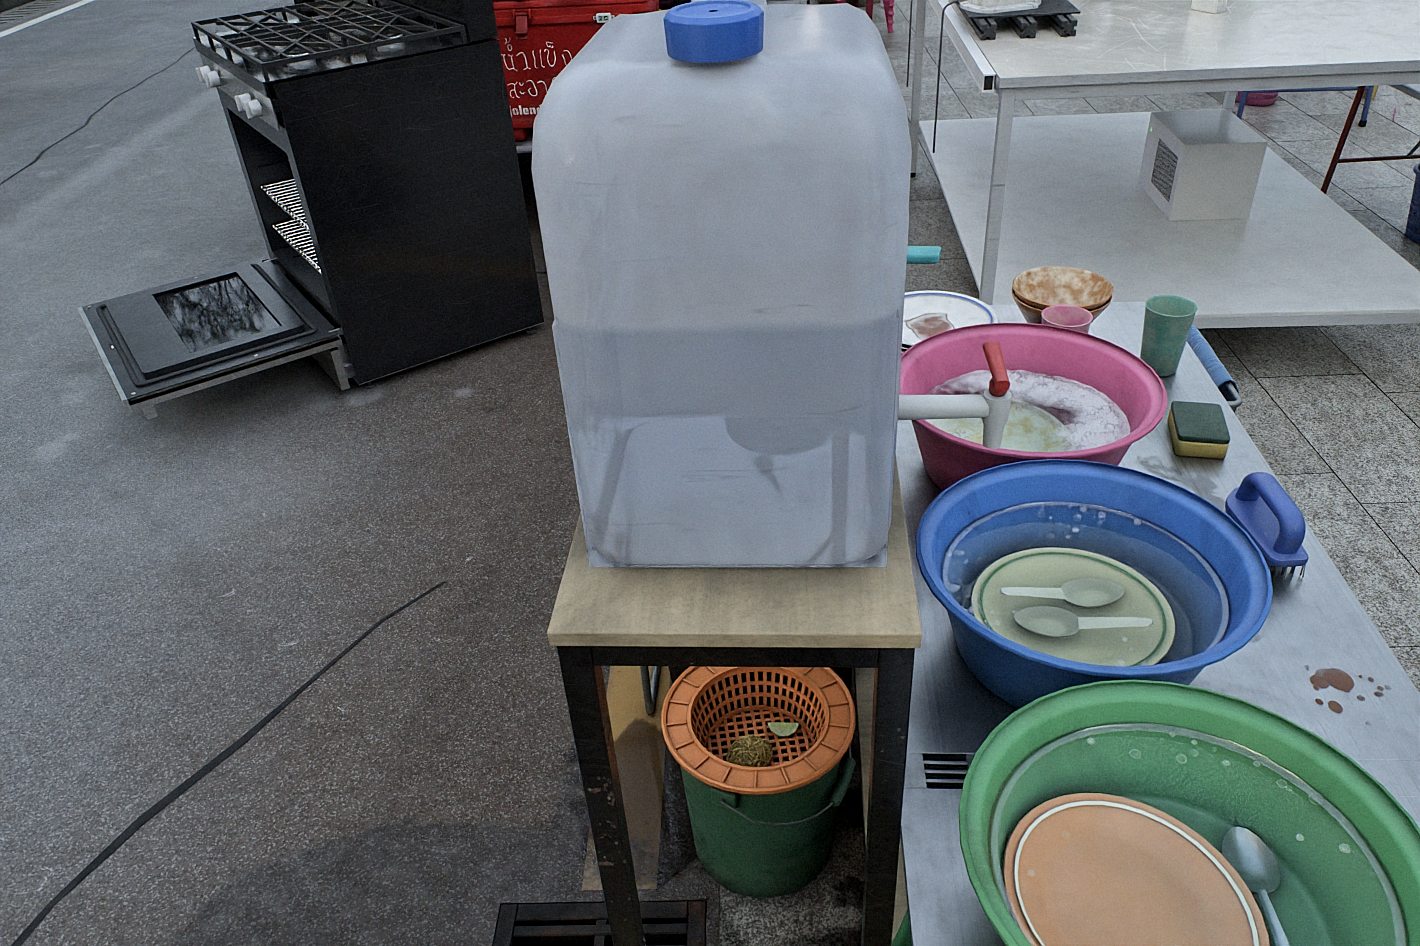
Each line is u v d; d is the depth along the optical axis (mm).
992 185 2628
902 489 1380
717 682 1698
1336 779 827
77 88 6657
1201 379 1566
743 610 833
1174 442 1413
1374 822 797
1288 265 3005
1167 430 1459
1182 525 1125
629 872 1020
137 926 1721
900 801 920
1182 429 1401
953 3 3181
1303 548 1184
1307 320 2784
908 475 1405
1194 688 897
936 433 1255
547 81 3798
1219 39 2646
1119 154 3860
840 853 1760
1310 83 2444
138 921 1728
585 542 917
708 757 1555
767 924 1661
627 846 1010
